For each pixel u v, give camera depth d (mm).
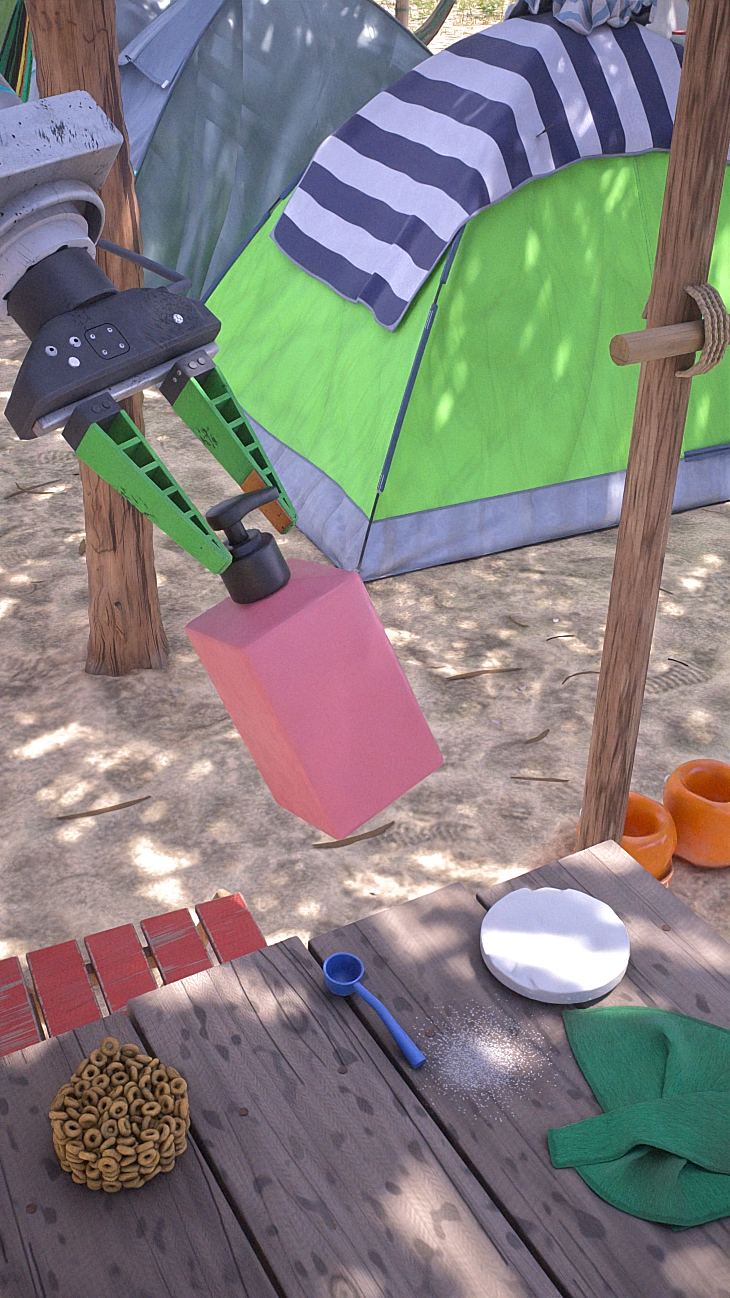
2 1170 876
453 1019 996
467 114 3357
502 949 1031
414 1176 876
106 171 675
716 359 1457
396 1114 919
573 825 2365
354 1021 992
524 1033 985
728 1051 971
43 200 640
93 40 2116
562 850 2311
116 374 658
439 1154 891
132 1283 807
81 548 3287
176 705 2673
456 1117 918
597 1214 853
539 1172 880
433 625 2982
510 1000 1013
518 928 1052
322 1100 929
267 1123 911
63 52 2104
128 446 645
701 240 1413
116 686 2703
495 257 3265
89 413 640
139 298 678
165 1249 827
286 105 4408
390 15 4528
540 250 3318
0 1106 920
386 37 4532
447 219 3225
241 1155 889
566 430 3360
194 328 688
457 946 1063
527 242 3302
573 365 3364
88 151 646
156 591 2722
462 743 2578
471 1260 824
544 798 2434
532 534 3329
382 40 4527
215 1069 951
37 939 2098
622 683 1716
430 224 3282
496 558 3273
